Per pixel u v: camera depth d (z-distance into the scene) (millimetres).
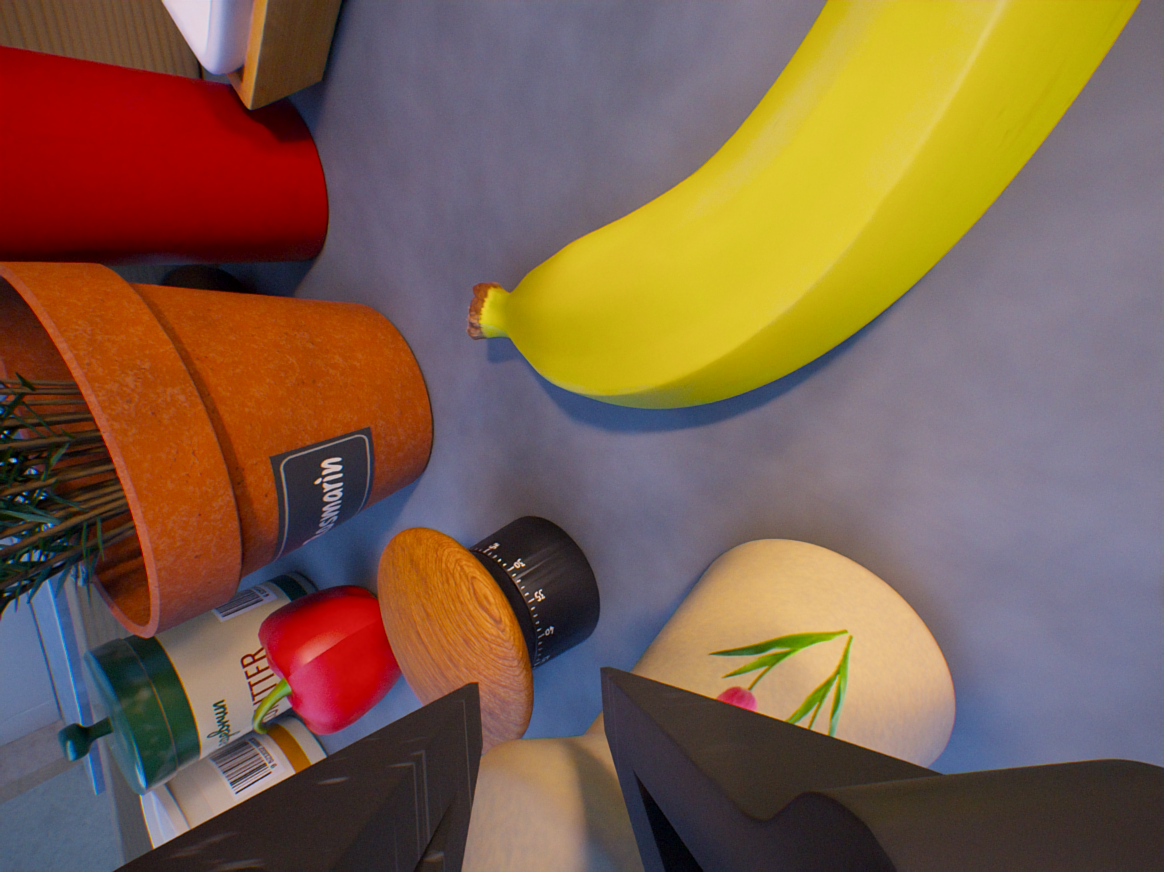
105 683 412
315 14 269
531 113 227
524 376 268
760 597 168
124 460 214
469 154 253
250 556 268
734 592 173
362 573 436
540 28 215
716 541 223
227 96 304
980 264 152
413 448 317
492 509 311
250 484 249
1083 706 165
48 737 867
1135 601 152
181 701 424
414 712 87
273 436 254
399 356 310
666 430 224
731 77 178
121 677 415
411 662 259
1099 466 148
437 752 76
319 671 367
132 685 414
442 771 78
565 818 109
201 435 229
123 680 414
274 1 252
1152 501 145
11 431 244
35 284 226
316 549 479
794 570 175
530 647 249
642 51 193
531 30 218
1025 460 157
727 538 220
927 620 182
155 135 277
